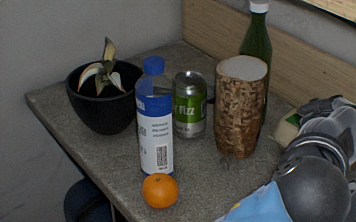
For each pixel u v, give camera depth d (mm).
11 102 1123
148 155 849
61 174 1308
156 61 775
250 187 871
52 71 1149
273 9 1034
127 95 916
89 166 925
